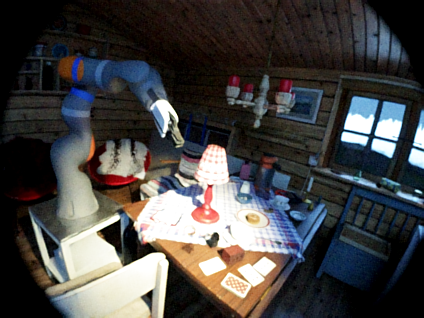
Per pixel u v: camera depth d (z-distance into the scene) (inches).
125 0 61.36
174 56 102.68
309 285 59.65
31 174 67.33
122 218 45.87
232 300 23.17
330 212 72.12
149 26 77.39
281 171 83.67
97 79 29.13
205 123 92.73
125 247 44.63
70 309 16.64
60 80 73.26
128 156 96.43
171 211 40.93
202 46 81.99
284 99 39.14
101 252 46.02
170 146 107.47
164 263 25.05
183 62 107.37
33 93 69.36
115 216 42.99
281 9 46.76
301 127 75.83
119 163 93.99
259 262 30.34
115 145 94.64
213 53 85.41
